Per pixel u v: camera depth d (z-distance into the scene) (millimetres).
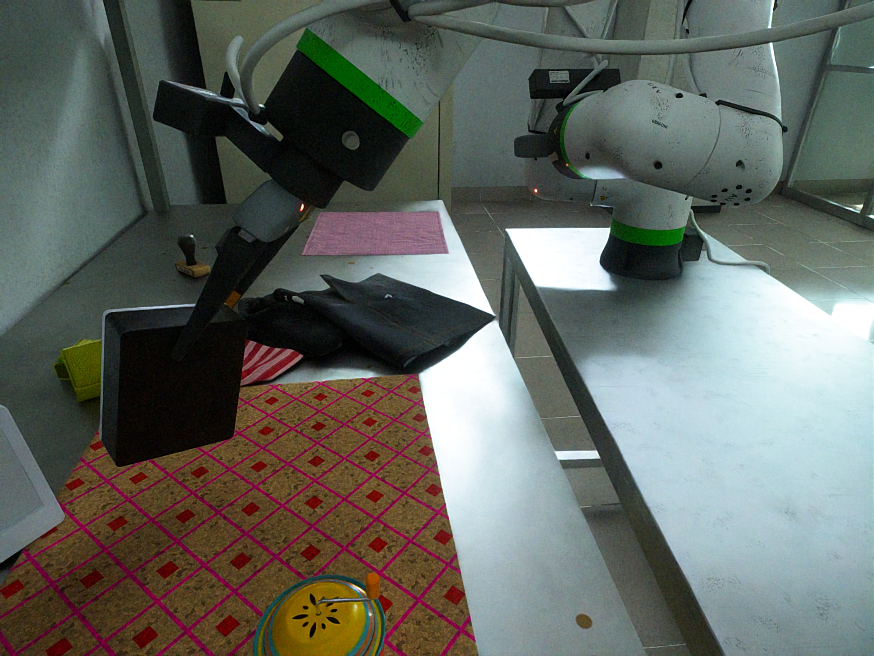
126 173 1236
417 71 373
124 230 1212
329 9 295
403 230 1207
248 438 583
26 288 869
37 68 927
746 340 843
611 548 1507
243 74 329
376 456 560
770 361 790
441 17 325
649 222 1005
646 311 927
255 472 538
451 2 314
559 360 862
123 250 1078
